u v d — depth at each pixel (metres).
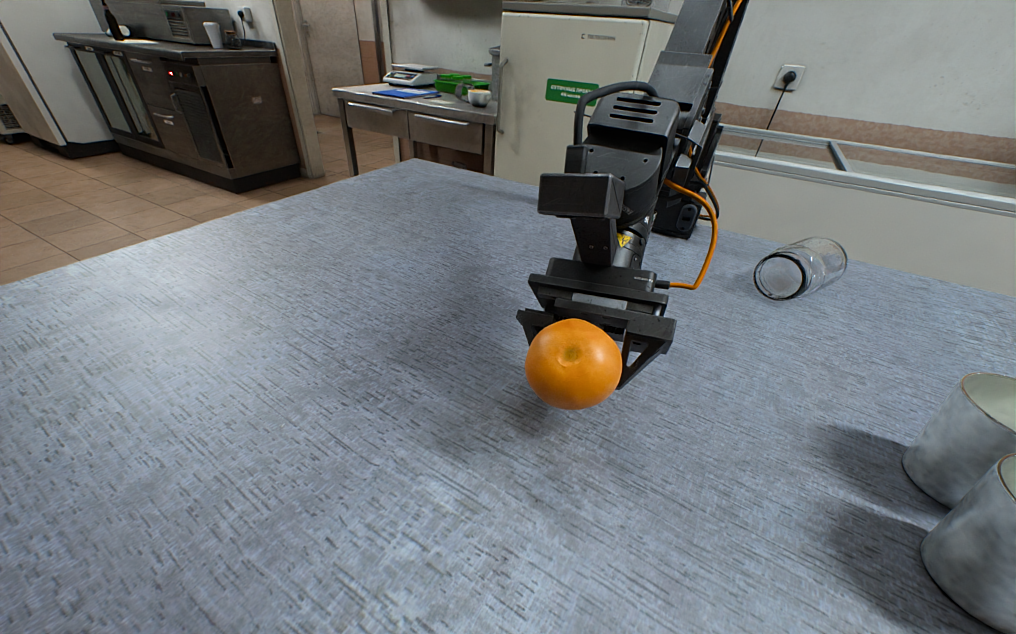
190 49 2.617
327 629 0.242
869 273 0.672
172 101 2.814
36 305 0.478
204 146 2.975
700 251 0.705
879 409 0.418
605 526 0.302
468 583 0.266
